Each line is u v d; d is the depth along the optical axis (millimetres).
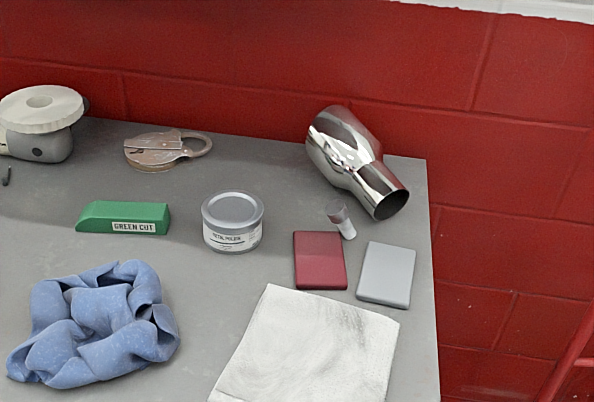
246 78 999
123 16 959
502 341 1320
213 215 816
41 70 1044
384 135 1031
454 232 1145
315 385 658
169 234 852
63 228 848
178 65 1001
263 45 957
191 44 973
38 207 880
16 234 832
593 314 953
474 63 928
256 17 929
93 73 1033
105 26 974
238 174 977
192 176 965
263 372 667
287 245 849
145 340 655
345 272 798
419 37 914
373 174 875
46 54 1022
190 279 785
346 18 911
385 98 987
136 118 1080
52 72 1043
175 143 1003
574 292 1199
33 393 640
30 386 646
